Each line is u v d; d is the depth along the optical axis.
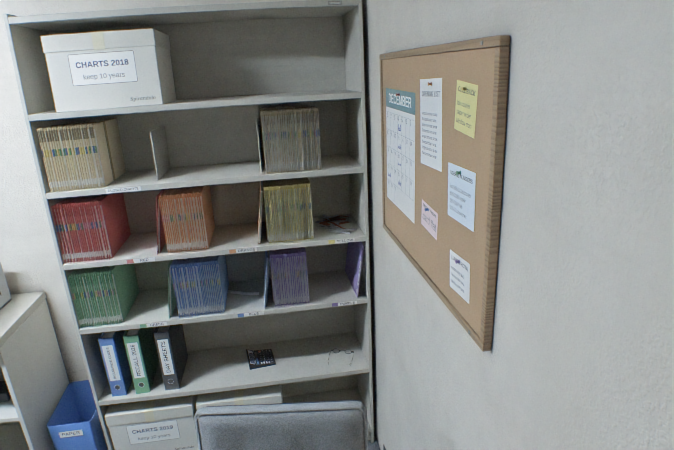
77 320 1.891
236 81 2.010
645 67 0.490
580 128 0.609
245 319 2.355
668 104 0.465
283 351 2.330
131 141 2.018
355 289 2.097
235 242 1.962
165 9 1.593
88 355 1.962
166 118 2.011
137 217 2.120
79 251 1.814
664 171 0.479
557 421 0.721
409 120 1.286
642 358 0.533
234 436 1.149
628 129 0.524
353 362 2.214
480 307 0.940
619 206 0.551
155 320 1.949
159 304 2.087
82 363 2.323
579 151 0.615
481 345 0.939
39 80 1.733
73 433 2.003
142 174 1.963
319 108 2.097
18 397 1.856
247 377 2.140
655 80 0.478
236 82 2.011
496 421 0.942
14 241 2.092
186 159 2.077
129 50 1.626
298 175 1.841
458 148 0.977
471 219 0.943
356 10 1.726
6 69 1.877
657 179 0.490
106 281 1.868
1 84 1.891
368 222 1.946
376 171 1.806
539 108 0.697
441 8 1.026
